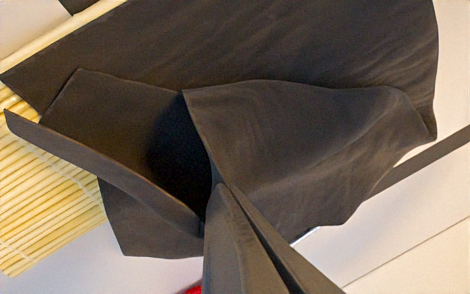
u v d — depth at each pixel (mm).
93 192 207
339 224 354
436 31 215
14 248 211
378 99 208
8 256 214
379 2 184
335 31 188
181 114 169
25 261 221
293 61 193
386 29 198
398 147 283
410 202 424
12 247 210
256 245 114
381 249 505
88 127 168
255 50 180
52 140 134
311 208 337
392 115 254
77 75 149
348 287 560
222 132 150
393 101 222
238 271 116
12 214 198
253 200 289
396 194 393
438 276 527
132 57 158
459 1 224
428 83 250
